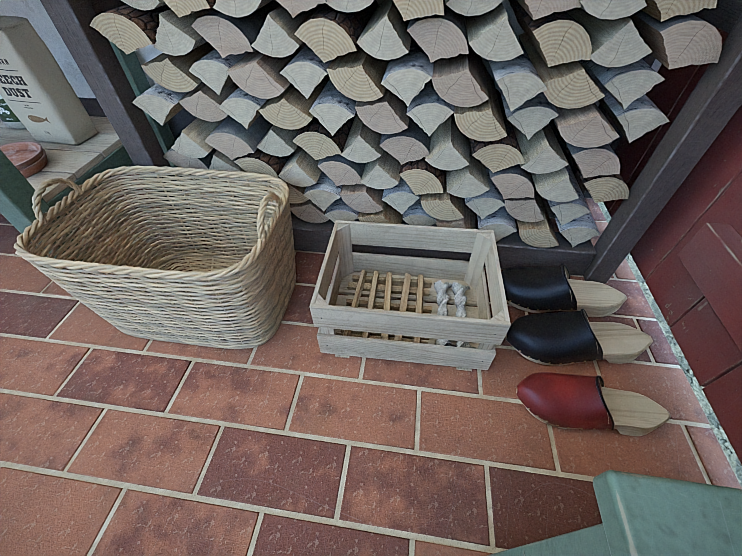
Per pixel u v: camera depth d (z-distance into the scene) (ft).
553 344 2.165
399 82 1.929
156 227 2.809
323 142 2.305
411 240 2.496
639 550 0.495
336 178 2.509
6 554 1.663
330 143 2.305
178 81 2.162
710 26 1.579
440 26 1.754
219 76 2.091
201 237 3.117
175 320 2.159
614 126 2.759
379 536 1.687
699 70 2.254
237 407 2.128
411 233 2.447
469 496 1.792
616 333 2.275
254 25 2.016
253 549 1.669
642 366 2.267
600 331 2.298
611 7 1.557
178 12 1.823
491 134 2.065
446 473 1.865
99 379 2.268
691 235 2.195
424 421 2.053
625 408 1.948
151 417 2.096
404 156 2.311
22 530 1.726
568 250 2.643
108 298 2.050
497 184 2.323
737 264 1.730
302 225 2.897
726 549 0.494
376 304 2.557
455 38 1.782
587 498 1.779
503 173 2.269
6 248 3.158
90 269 1.786
